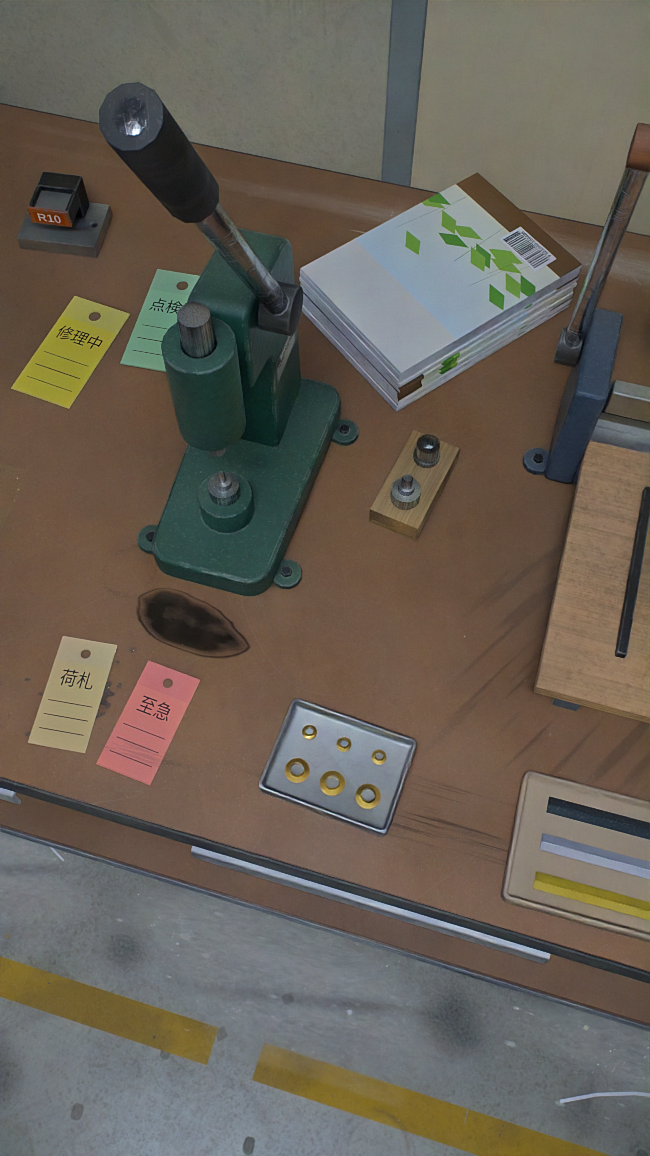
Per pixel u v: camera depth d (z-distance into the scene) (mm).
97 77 1016
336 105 963
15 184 1018
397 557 819
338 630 789
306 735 744
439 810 723
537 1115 1336
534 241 905
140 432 877
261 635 787
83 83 1028
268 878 812
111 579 810
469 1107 1341
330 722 750
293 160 1037
